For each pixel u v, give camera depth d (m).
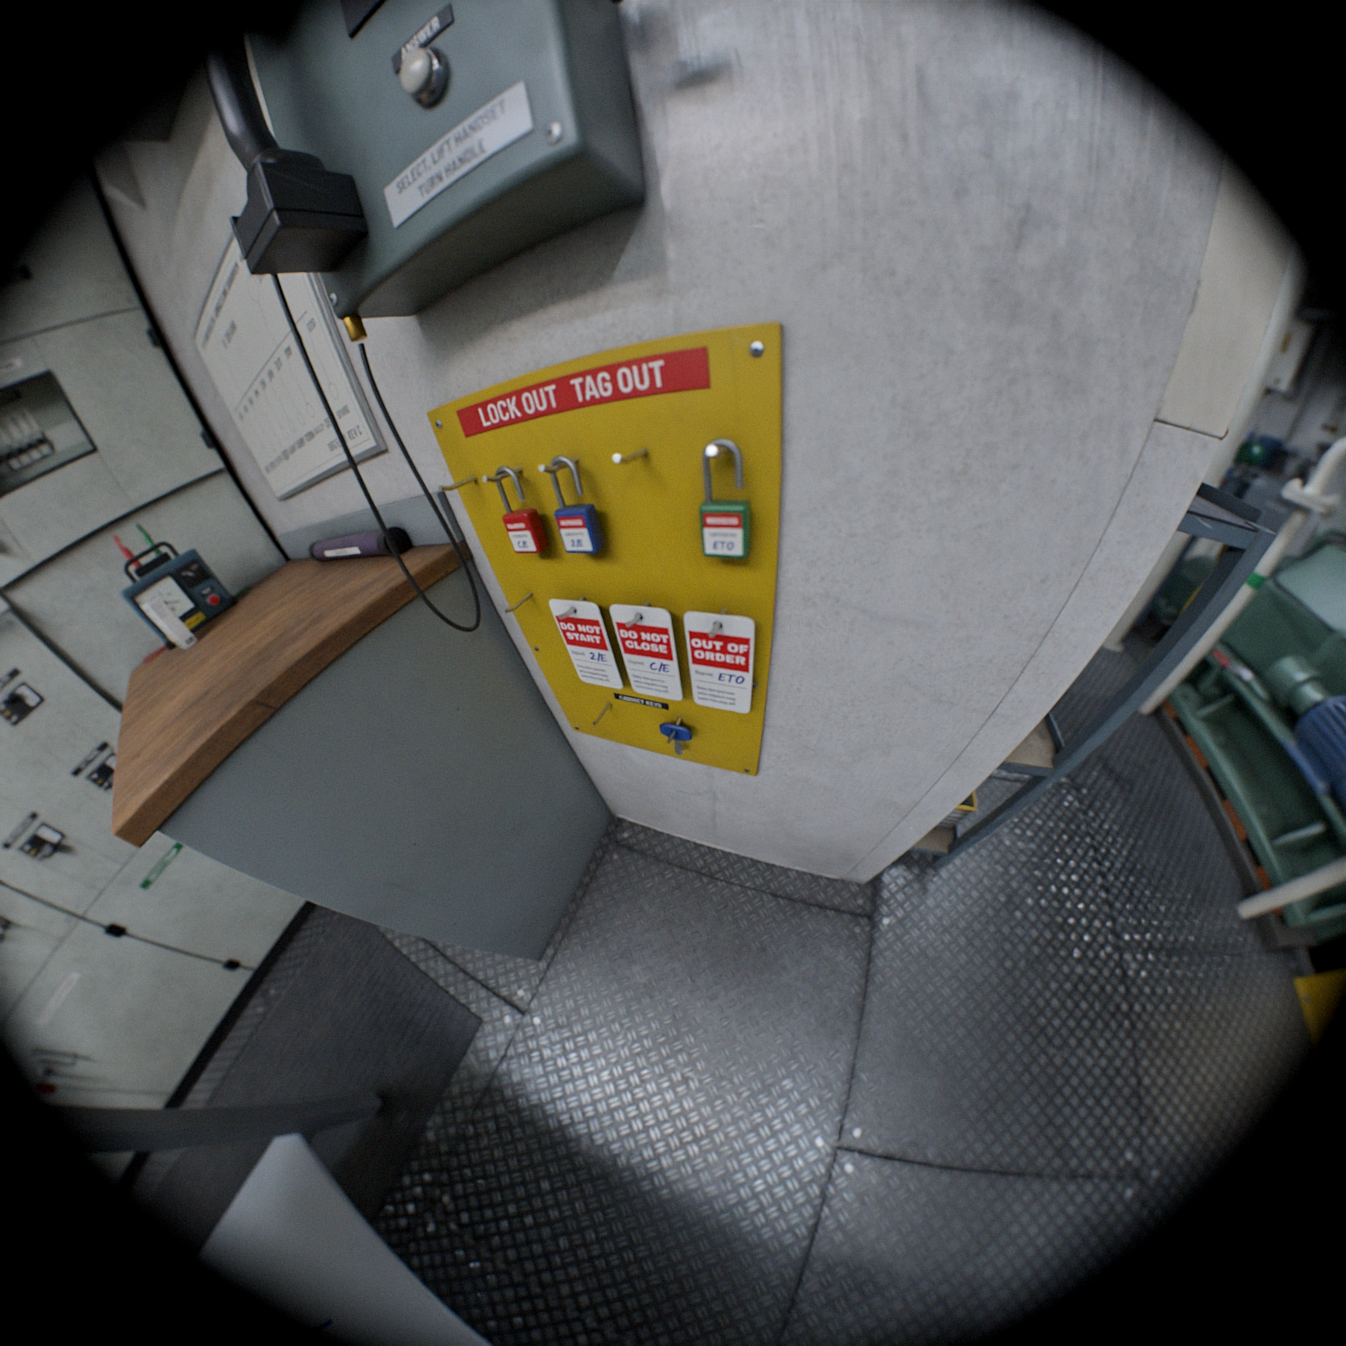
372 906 0.346
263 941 0.628
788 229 0.139
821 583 0.300
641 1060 0.547
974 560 0.230
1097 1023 0.369
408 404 0.308
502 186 0.108
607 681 0.464
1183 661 0.703
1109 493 0.154
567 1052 0.565
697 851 0.900
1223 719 0.616
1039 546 0.200
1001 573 0.226
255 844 0.230
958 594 0.253
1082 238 0.079
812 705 0.407
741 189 0.129
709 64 0.080
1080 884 0.591
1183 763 0.682
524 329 0.228
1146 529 0.151
